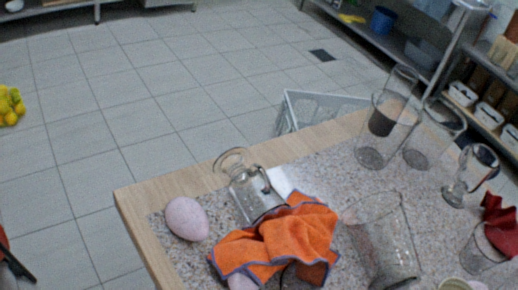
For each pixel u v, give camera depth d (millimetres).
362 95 2694
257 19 3302
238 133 2087
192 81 2365
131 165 1748
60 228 1399
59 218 1432
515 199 2188
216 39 2853
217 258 499
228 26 3070
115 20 2793
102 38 2552
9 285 1143
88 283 1260
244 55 2752
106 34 2604
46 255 1290
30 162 1602
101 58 2359
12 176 1513
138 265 1376
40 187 1517
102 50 2433
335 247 608
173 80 2332
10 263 1160
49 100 1950
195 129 2036
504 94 2599
